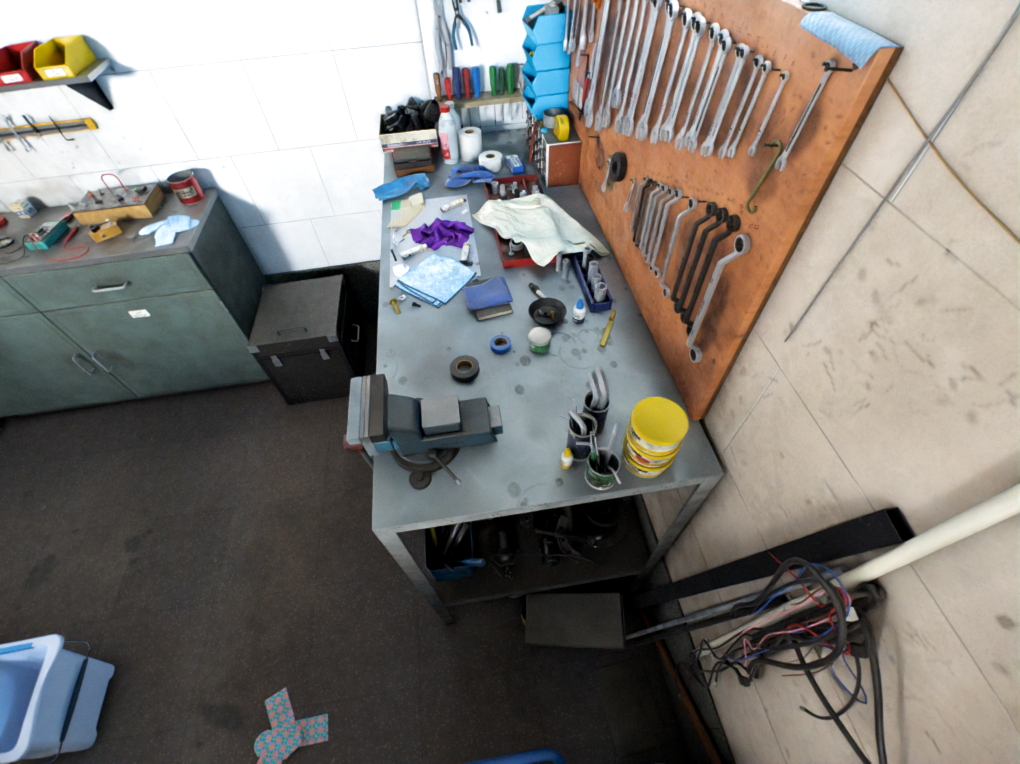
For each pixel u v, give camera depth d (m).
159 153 1.864
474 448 1.031
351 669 1.634
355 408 0.907
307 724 1.537
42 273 1.713
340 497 2.043
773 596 0.776
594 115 1.405
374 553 1.886
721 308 0.857
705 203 0.857
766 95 0.653
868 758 0.680
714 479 0.987
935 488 0.518
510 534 1.603
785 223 0.654
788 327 0.725
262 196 2.070
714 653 1.110
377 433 0.870
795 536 0.780
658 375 1.137
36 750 1.322
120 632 1.734
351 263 2.423
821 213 0.624
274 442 2.232
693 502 1.080
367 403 0.913
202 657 1.673
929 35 0.453
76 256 1.717
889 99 0.505
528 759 1.104
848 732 0.663
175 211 1.883
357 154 1.991
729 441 0.954
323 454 2.181
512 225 1.510
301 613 1.754
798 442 0.740
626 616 1.707
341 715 1.551
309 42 1.654
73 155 1.820
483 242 1.496
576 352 1.192
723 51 0.707
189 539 1.948
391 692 1.587
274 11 1.571
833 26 0.523
